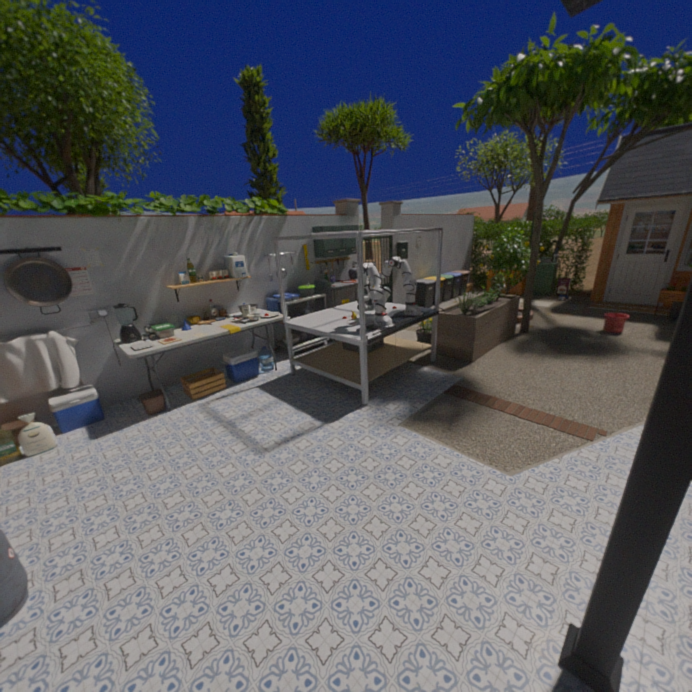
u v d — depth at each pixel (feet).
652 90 15.714
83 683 4.327
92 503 7.360
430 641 4.556
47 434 9.287
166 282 12.281
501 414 9.919
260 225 14.519
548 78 10.232
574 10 2.742
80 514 7.075
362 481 7.551
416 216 22.753
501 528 6.187
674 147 19.566
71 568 5.891
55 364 10.230
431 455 8.285
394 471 7.808
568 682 4.074
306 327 11.772
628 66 10.124
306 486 7.498
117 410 11.463
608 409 9.860
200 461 8.558
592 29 10.055
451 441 8.803
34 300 9.665
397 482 7.461
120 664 4.499
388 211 21.035
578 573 5.323
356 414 10.346
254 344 15.586
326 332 11.050
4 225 9.051
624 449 8.102
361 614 4.925
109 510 7.137
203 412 10.998
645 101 16.122
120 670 4.436
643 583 3.352
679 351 2.665
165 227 11.874
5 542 5.075
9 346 9.299
